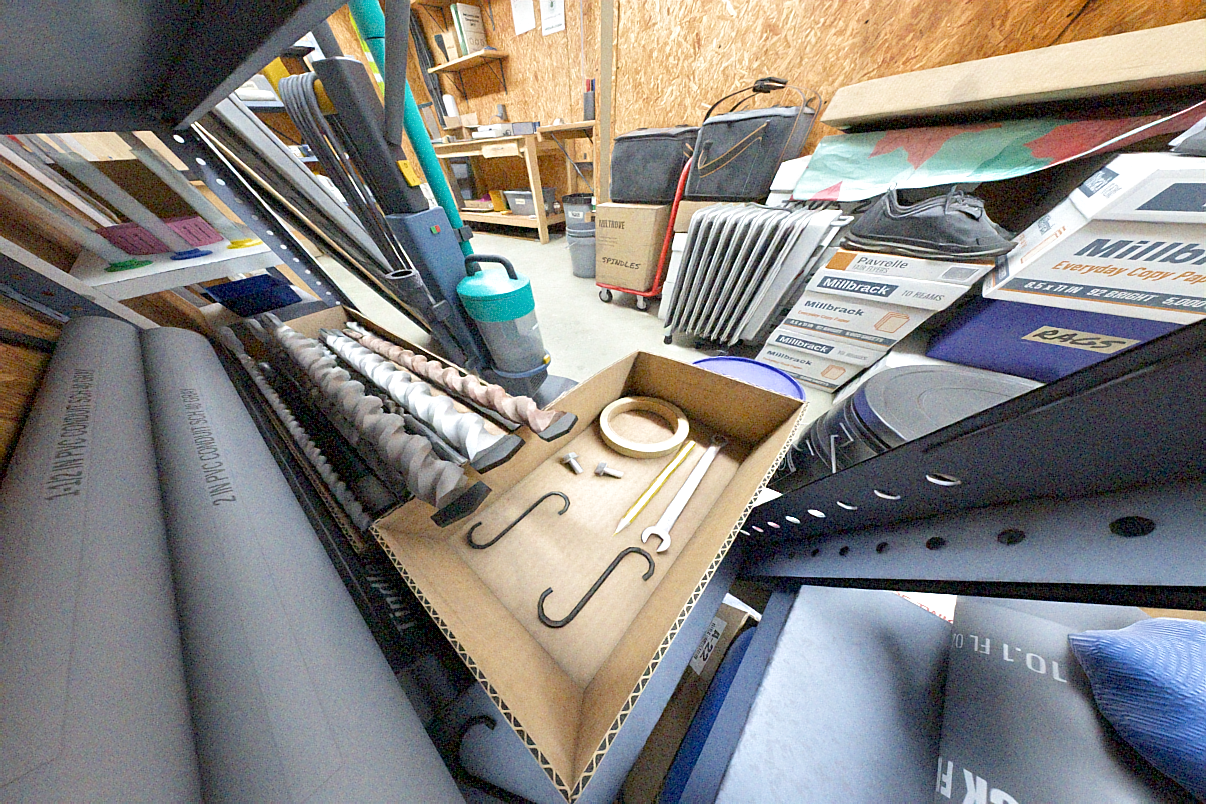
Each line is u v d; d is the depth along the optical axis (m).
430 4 2.185
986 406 0.404
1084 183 0.550
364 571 0.192
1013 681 0.111
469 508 0.153
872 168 0.726
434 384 0.417
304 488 0.234
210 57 0.176
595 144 1.323
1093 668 0.099
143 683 0.098
